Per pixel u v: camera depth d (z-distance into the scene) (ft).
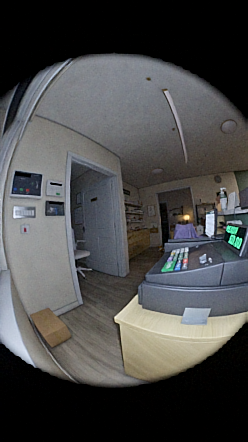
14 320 0.464
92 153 5.354
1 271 1.459
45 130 3.105
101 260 7.683
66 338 1.793
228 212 1.460
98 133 4.875
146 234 13.444
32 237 2.889
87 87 1.950
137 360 0.610
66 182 4.030
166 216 27.772
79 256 6.563
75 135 4.422
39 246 3.043
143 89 2.098
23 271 2.438
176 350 0.392
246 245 0.442
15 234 2.438
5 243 2.133
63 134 3.858
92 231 8.146
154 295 0.867
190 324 0.511
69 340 1.781
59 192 3.704
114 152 6.898
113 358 1.248
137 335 0.668
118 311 3.387
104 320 2.893
